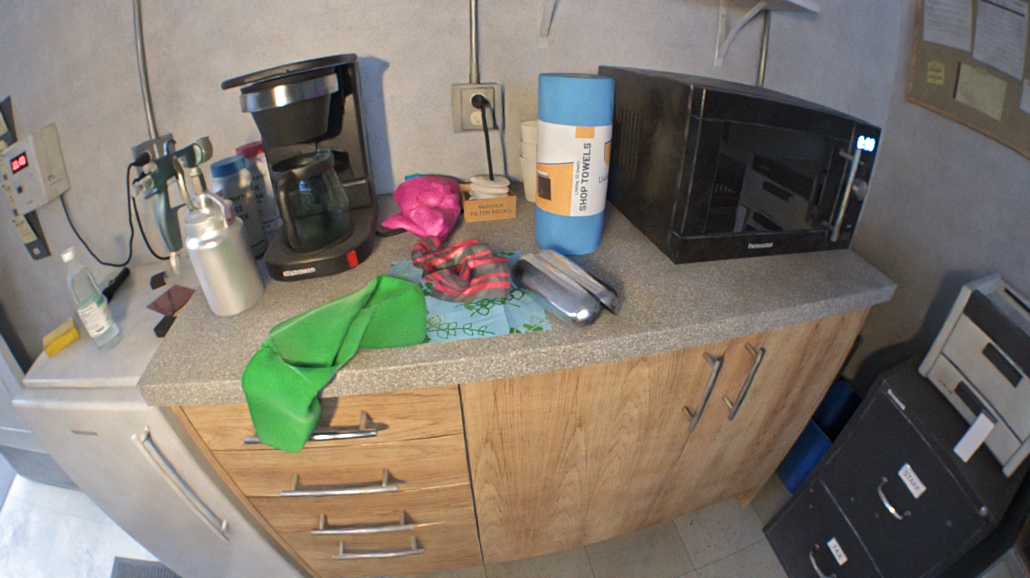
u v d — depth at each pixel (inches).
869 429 27.41
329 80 19.86
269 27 26.54
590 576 39.86
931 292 39.43
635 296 22.76
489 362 18.92
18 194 20.89
